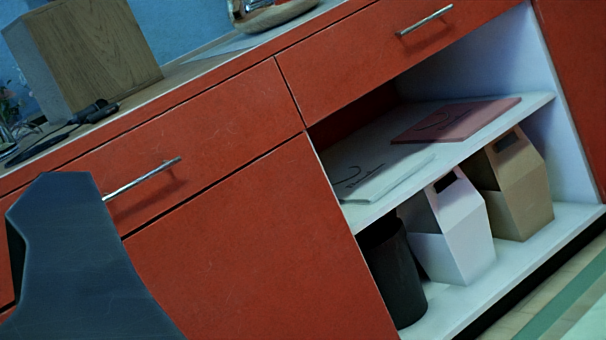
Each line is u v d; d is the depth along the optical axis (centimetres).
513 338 24.4
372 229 210.8
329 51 172.7
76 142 145.8
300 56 169.1
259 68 164.3
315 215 171.1
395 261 195.1
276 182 166.3
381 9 179.5
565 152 218.8
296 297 168.8
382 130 246.1
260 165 164.5
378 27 179.1
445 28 188.7
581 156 214.8
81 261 10.9
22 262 12.0
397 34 180.5
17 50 187.1
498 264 210.7
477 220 207.3
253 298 163.8
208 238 158.8
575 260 215.0
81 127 161.0
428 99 256.2
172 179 155.0
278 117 166.5
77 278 10.4
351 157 232.7
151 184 152.9
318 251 171.5
